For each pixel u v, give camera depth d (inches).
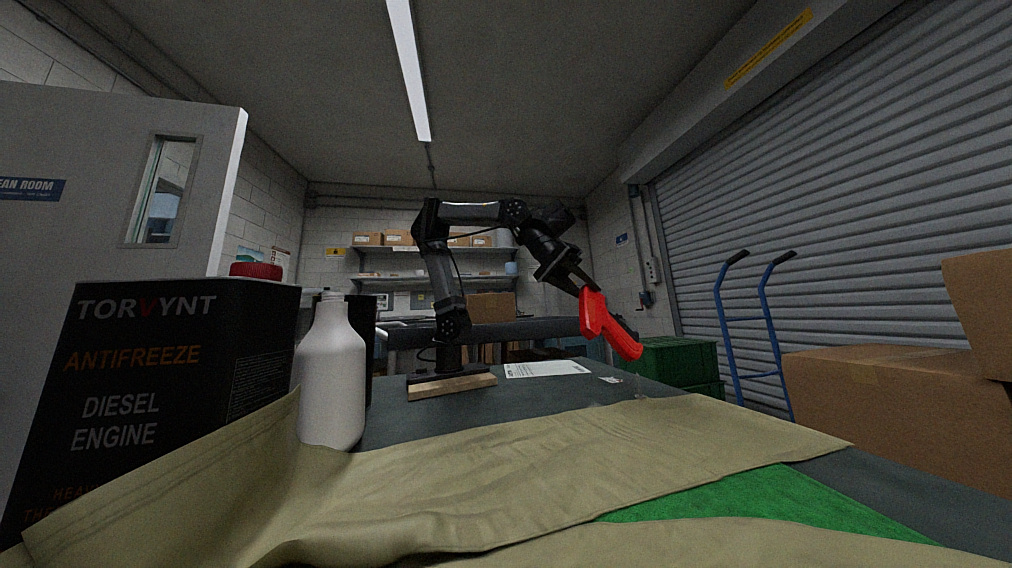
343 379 10.54
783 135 61.96
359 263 125.92
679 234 91.44
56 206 36.22
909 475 7.60
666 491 7.17
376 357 93.68
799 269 59.49
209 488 5.38
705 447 9.21
